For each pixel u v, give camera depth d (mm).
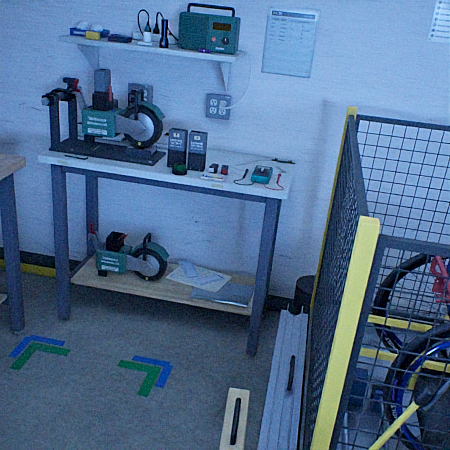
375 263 1107
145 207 2917
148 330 2747
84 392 2303
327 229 2392
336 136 2567
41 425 2118
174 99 2647
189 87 2609
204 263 2987
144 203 2909
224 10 2438
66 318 2740
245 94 2490
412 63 2377
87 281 2698
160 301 3004
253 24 2438
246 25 2446
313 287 2722
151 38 2483
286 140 2621
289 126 2591
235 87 2566
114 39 2353
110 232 3023
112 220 2989
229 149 2695
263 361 2603
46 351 2524
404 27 2326
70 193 2972
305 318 2309
